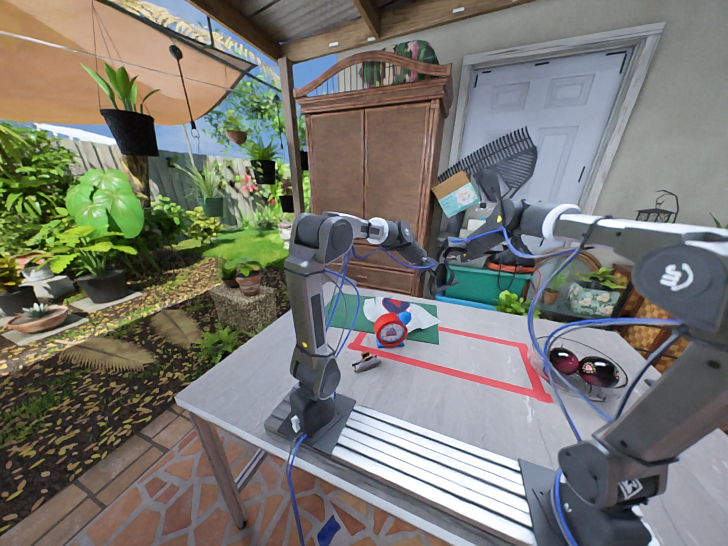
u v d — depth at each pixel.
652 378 0.675
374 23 1.639
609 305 1.501
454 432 0.522
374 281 1.987
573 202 1.740
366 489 0.423
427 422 0.544
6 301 2.141
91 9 1.266
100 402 1.368
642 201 1.568
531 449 0.490
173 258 3.950
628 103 1.424
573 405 0.590
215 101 2.382
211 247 4.390
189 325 2.079
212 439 0.691
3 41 1.301
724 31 1.226
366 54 1.387
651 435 0.246
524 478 0.403
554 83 1.561
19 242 2.639
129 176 4.015
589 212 1.675
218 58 1.722
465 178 1.479
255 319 1.937
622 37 1.344
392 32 1.722
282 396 0.606
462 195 1.546
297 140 2.257
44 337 1.929
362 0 1.440
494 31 1.547
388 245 0.573
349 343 0.809
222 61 1.754
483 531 0.362
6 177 2.687
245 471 0.868
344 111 1.611
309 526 0.883
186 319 2.171
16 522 0.885
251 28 1.775
